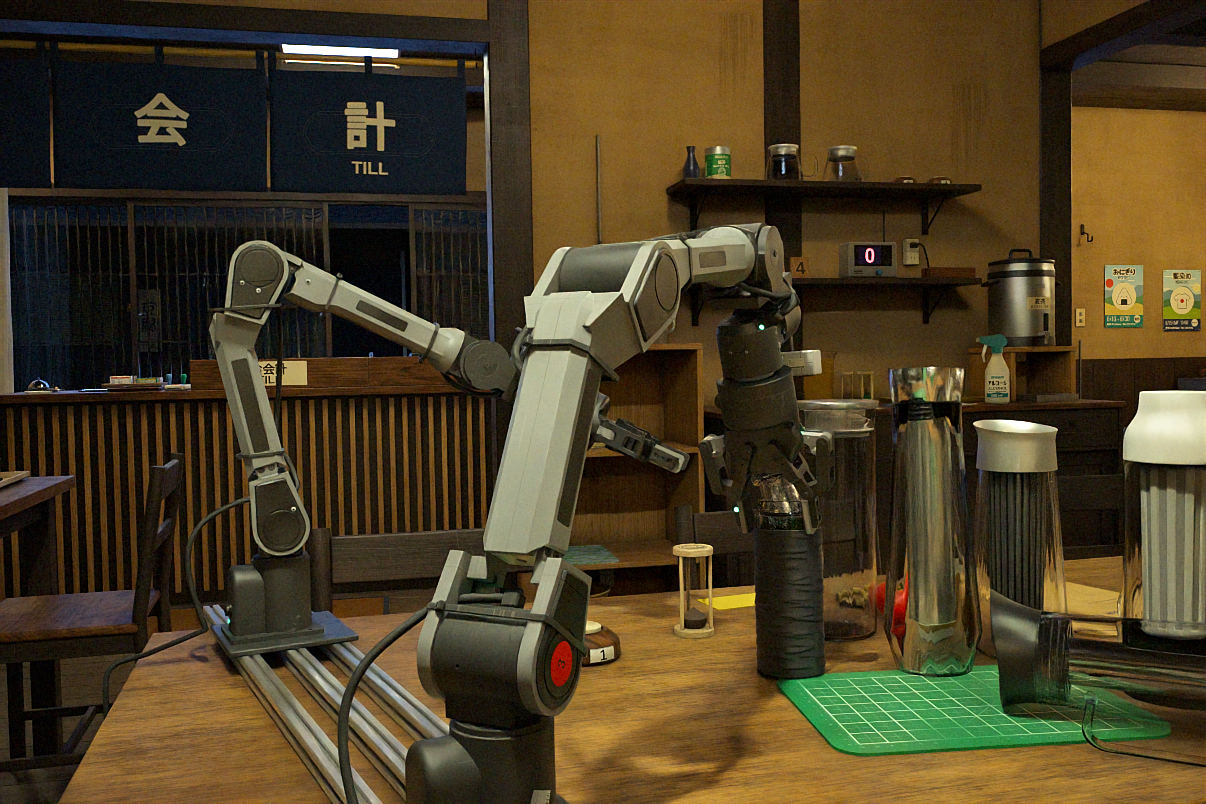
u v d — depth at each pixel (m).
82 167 3.103
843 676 1.096
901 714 0.977
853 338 3.606
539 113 3.341
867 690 1.049
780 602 1.092
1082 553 2.279
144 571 2.361
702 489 3.116
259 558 1.205
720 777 0.846
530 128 3.334
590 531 3.406
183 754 0.917
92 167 3.109
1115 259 7.276
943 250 3.671
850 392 3.610
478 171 6.283
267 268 1.175
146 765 0.893
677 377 3.291
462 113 3.344
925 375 1.084
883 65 3.599
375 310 1.233
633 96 3.407
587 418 0.707
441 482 4.684
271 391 4.478
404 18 3.234
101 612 2.469
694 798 0.806
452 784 0.621
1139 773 0.839
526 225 3.338
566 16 3.350
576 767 0.872
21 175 3.070
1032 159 3.737
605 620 1.360
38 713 2.651
